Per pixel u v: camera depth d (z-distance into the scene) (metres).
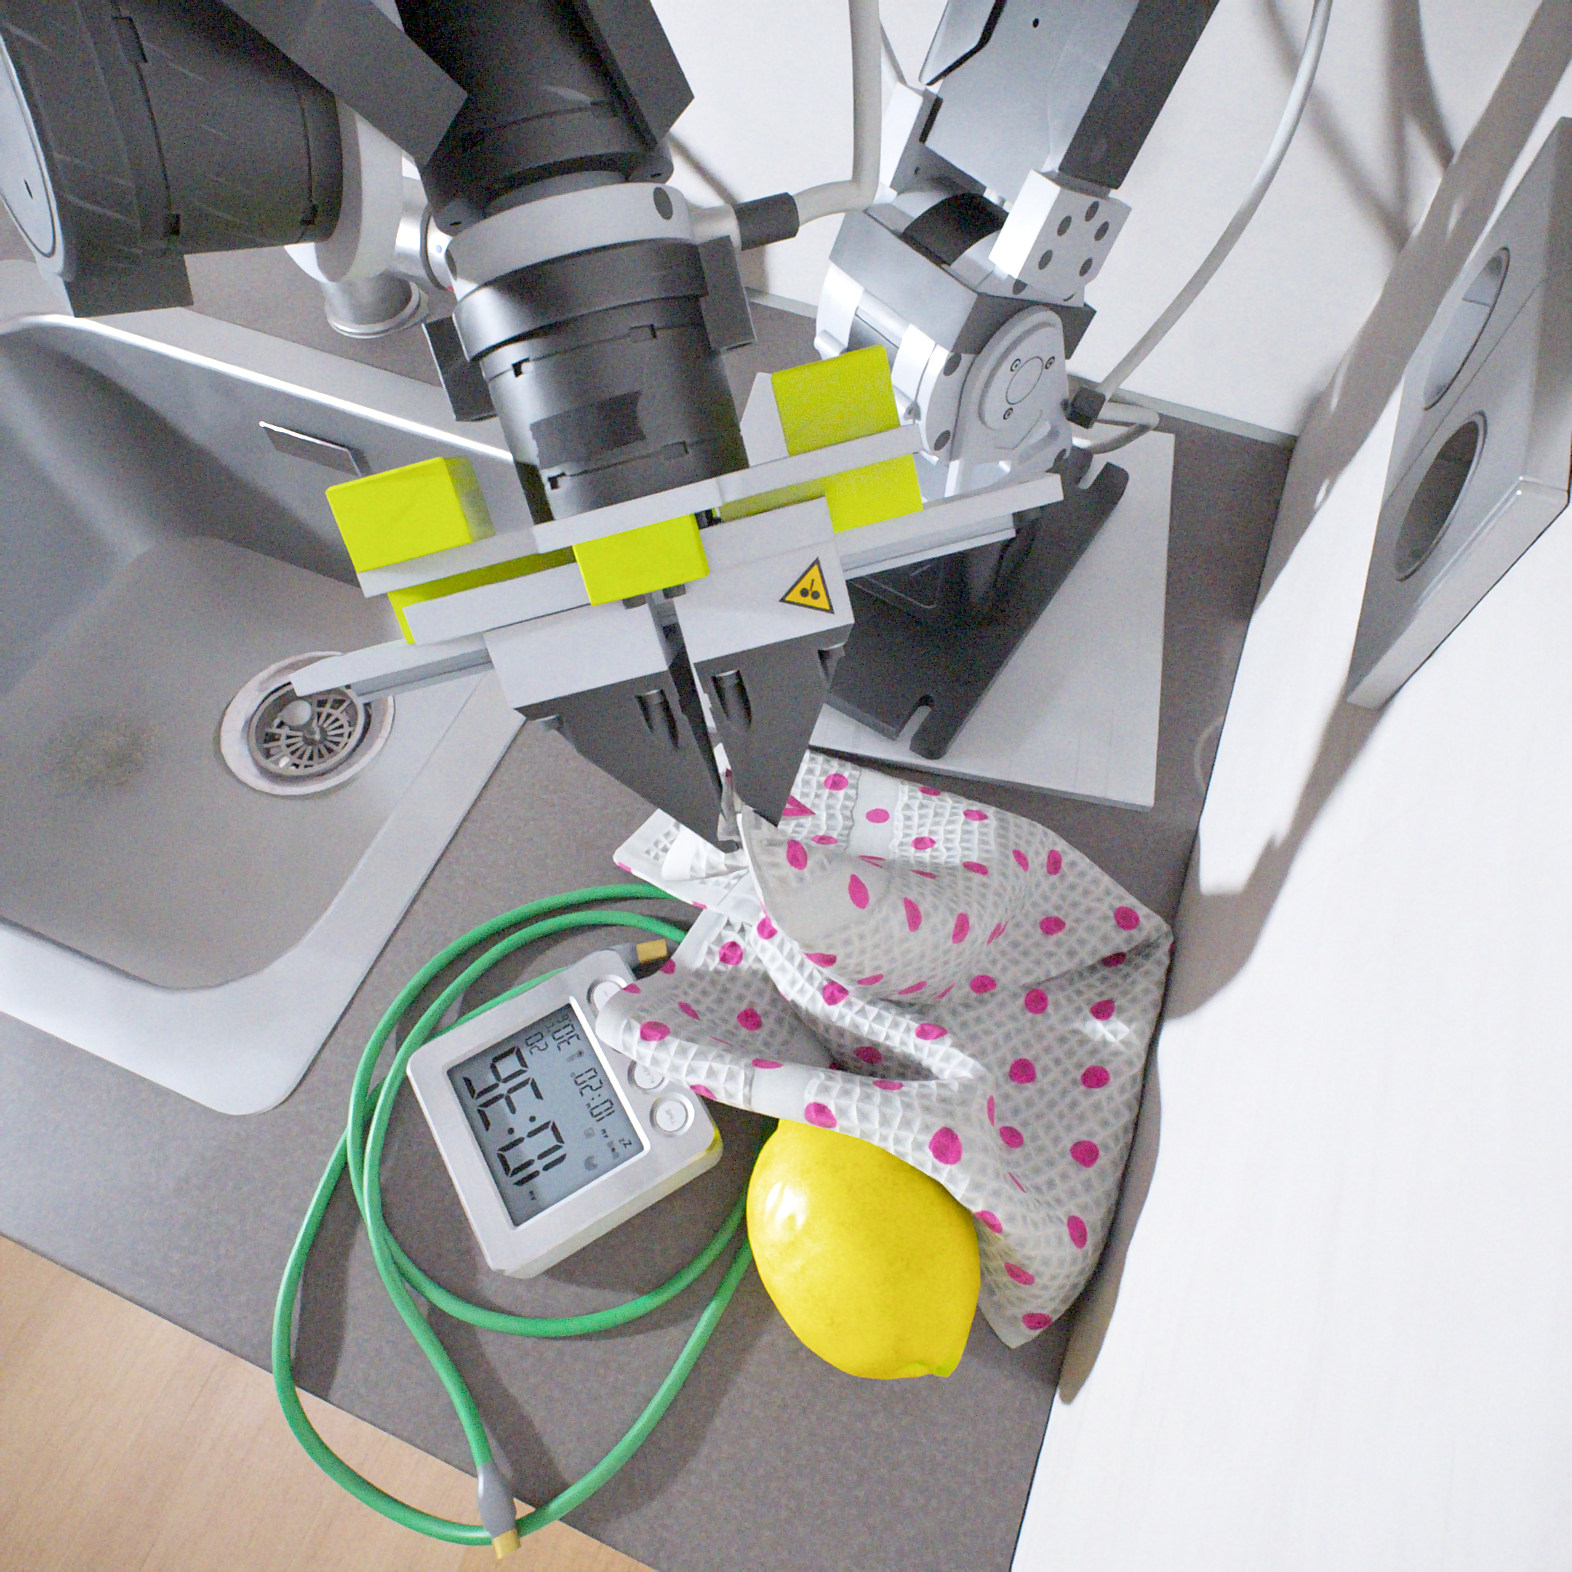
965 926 0.368
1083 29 0.307
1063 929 0.425
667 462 0.234
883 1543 0.346
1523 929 0.176
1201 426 0.590
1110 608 0.519
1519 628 0.218
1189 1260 0.280
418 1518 0.358
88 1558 1.082
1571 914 0.164
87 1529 1.094
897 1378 0.369
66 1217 0.392
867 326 0.375
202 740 0.712
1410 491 0.294
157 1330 1.181
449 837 0.466
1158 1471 0.249
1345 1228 0.200
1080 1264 0.350
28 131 0.162
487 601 0.250
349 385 0.601
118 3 0.161
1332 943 0.259
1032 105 0.327
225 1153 0.403
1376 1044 0.215
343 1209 0.394
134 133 0.169
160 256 0.197
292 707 0.706
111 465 0.721
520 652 0.255
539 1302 0.379
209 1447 1.129
